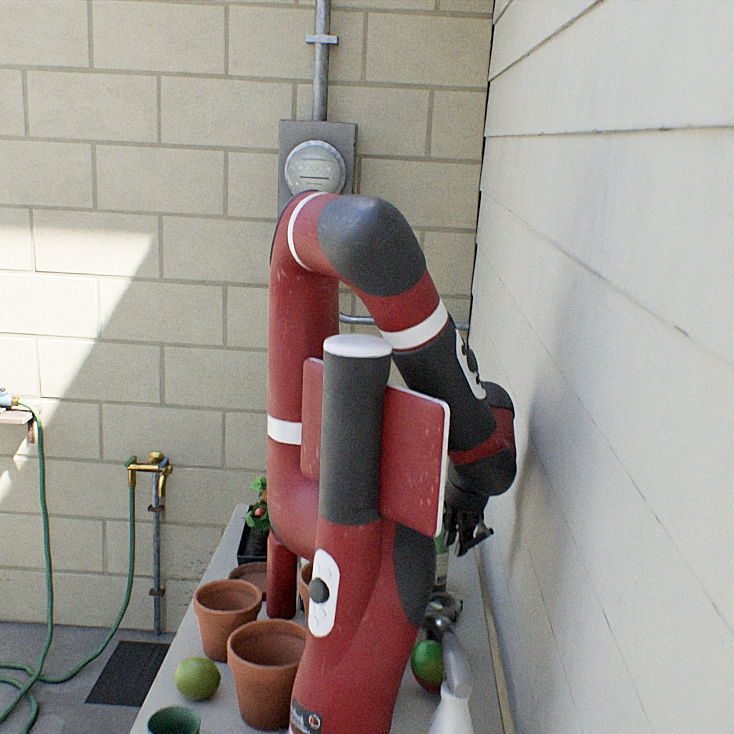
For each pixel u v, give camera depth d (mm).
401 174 2619
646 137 837
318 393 1144
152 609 3007
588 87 1102
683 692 637
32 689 2683
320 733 1111
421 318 1085
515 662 1437
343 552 1073
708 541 601
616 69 958
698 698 609
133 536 2839
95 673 2777
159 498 2906
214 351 2777
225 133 2611
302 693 1126
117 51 2569
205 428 2841
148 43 2560
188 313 2750
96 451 2876
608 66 1000
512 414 1360
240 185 2648
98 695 2668
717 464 599
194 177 2648
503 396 1355
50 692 2674
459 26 2513
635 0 905
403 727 1339
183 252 2703
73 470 2895
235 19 2533
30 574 2995
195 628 1576
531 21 1681
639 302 802
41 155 2651
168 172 2647
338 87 2567
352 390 1025
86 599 3008
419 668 1398
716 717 576
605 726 847
